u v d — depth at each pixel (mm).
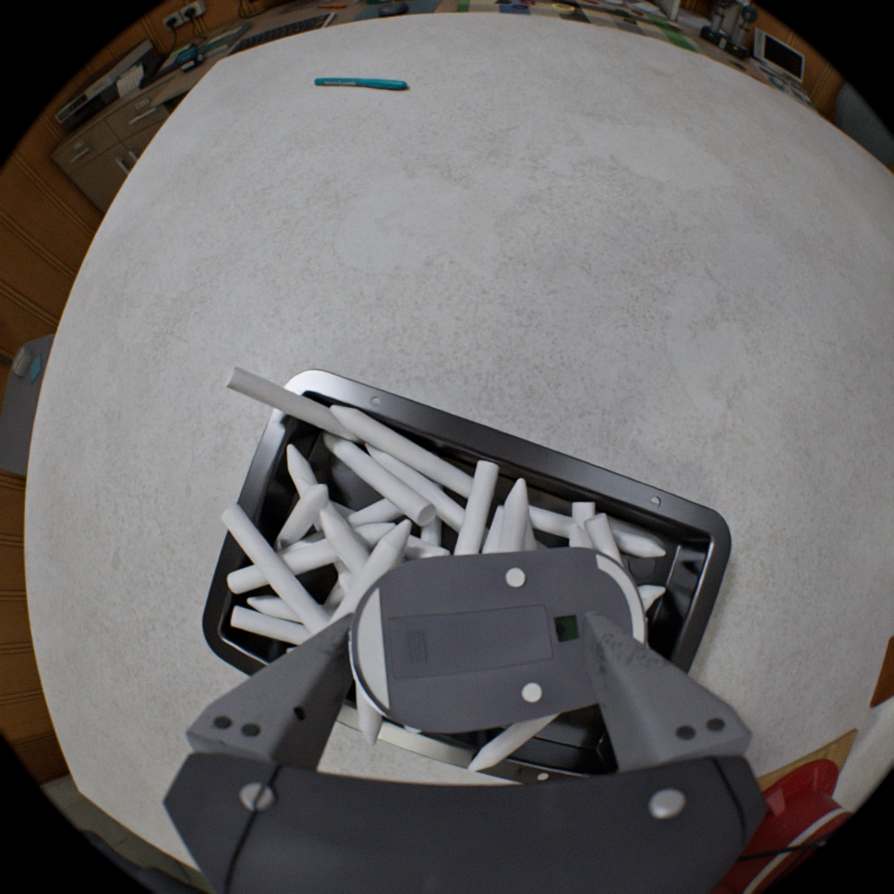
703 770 51
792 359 310
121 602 293
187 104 435
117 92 645
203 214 366
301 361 325
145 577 297
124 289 355
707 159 358
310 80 411
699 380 309
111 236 378
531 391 312
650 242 334
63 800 465
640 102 379
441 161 360
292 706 85
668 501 238
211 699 277
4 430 761
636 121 370
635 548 262
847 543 275
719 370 310
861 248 336
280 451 254
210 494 308
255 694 87
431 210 347
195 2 510
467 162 358
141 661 283
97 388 334
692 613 225
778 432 298
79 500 313
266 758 67
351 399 257
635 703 84
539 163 355
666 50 421
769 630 269
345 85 398
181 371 330
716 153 360
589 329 320
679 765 53
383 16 567
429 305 328
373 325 327
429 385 316
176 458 315
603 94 381
